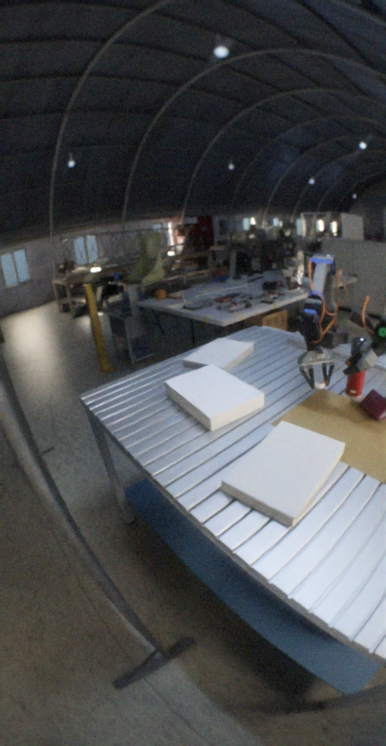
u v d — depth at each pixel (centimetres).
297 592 42.5
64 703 58.9
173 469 77.2
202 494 68.4
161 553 135.2
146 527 151.1
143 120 597.2
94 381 321.7
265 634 74.8
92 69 350.5
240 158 924.3
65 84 371.4
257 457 72.7
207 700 64.9
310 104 584.2
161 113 573.1
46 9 132.7
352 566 44.3
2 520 153.5
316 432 82.9
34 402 292.3
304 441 75.4
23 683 63.2
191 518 64.5
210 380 107.9
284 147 923.3
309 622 75.2
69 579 120.4
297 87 483.3
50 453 215.2
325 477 65.1
